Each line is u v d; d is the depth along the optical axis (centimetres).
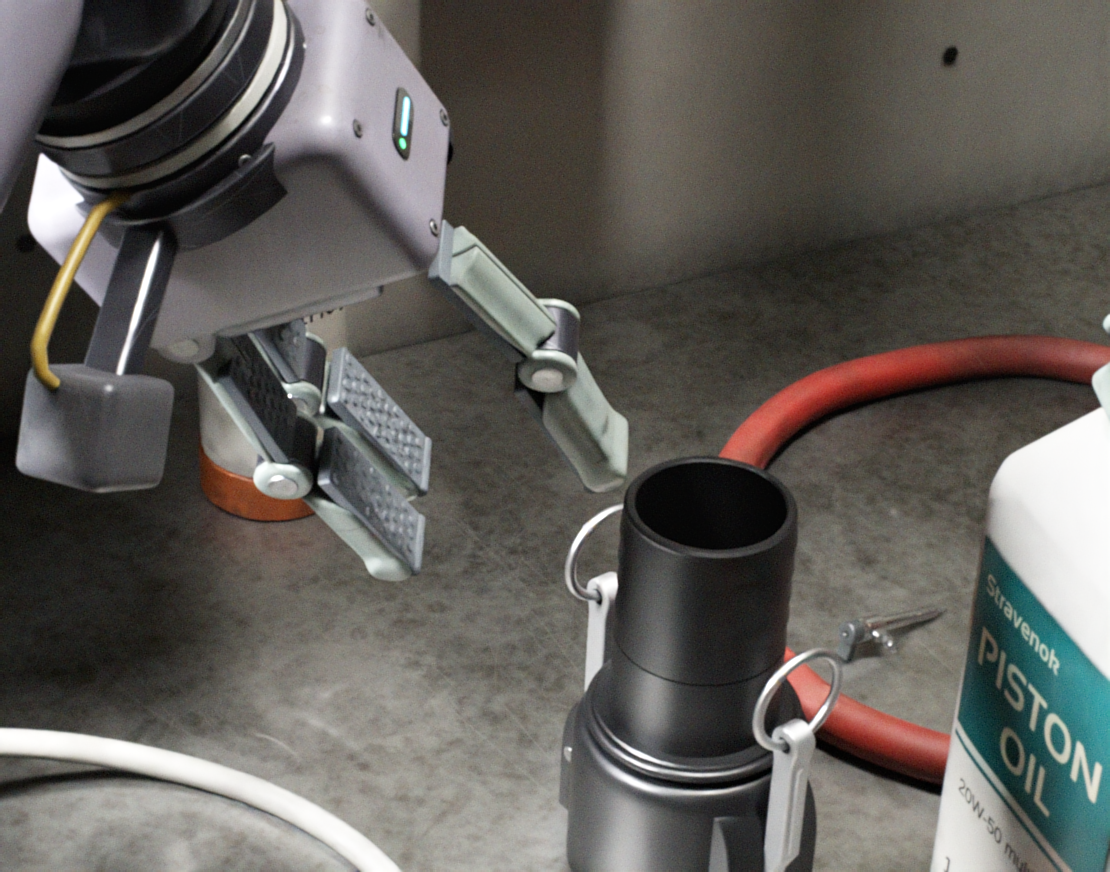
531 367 68.2
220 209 60.3
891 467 105.6
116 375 59.0
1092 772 73.6
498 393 108.8
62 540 99.8
